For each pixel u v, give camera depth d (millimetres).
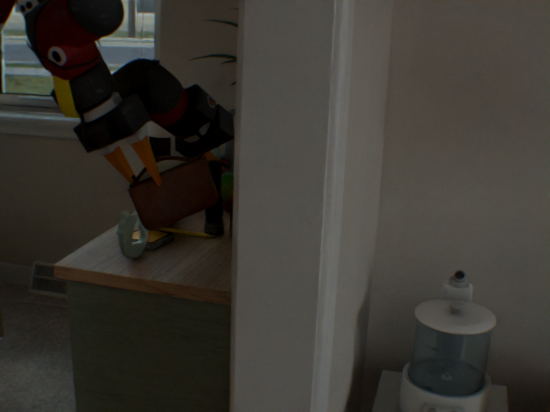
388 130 1649
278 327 1023
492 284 1685
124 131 1110
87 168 2893
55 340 2635
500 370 1737
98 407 1292
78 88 1083
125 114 1099
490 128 1589
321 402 1061
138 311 1210
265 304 1018
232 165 1814
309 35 901
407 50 1589
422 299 1739
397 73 1609
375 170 1547
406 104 1623
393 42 1592
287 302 1009
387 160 1669
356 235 1340
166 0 2620
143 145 1141
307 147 942
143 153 1150
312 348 1019
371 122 1384
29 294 3029
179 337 1204
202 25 2613
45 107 2987
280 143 949
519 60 1532
